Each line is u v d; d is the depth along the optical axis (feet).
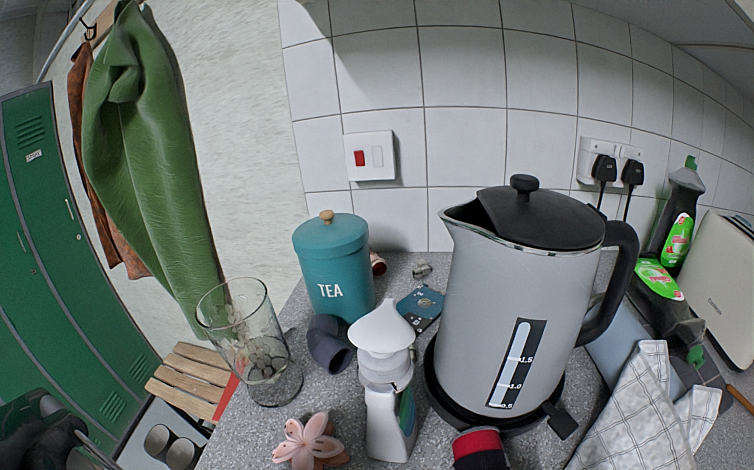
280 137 1.601
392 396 0.527
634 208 1.377
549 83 1.160
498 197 0.652
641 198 1.325
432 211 1.706
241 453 0.721
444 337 0.797
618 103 1.076
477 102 1.321
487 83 1.252
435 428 0.796
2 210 0.993
